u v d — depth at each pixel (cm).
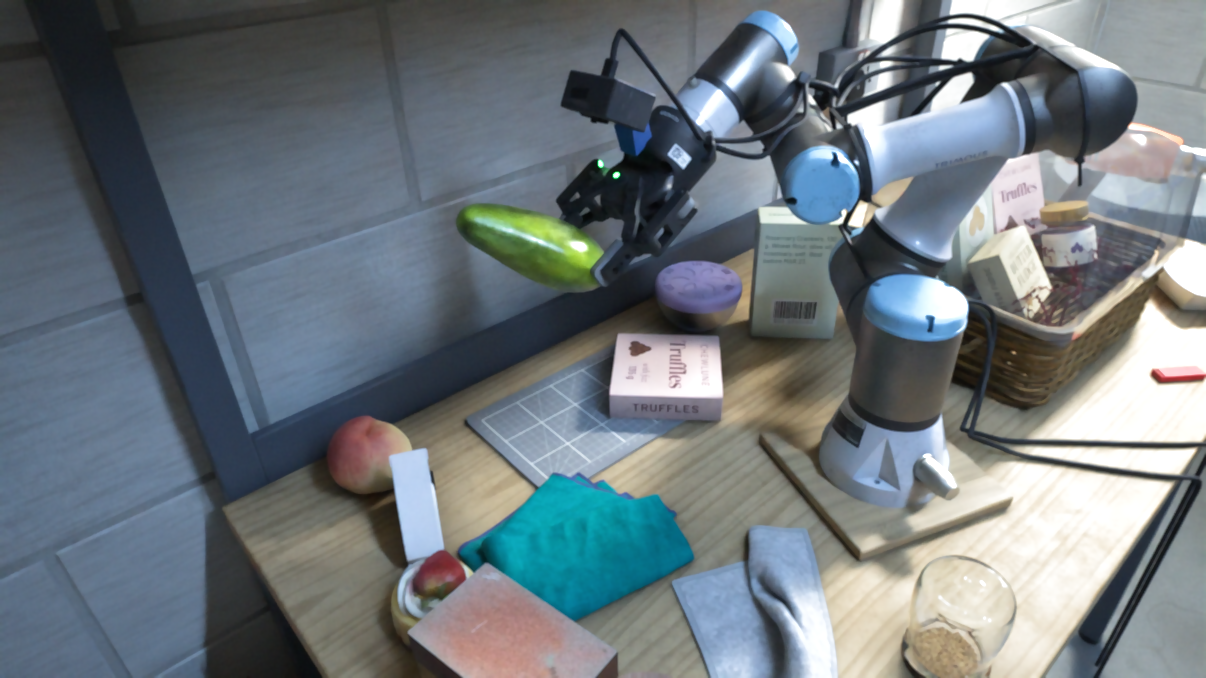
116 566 79.7
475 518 77.3
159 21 63.5
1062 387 93.5
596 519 74.1
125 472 76.5
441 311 95.3
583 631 55.5
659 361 93.1
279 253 78.7
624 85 60.8
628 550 70.7
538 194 98.4
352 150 79.3
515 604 57.6
